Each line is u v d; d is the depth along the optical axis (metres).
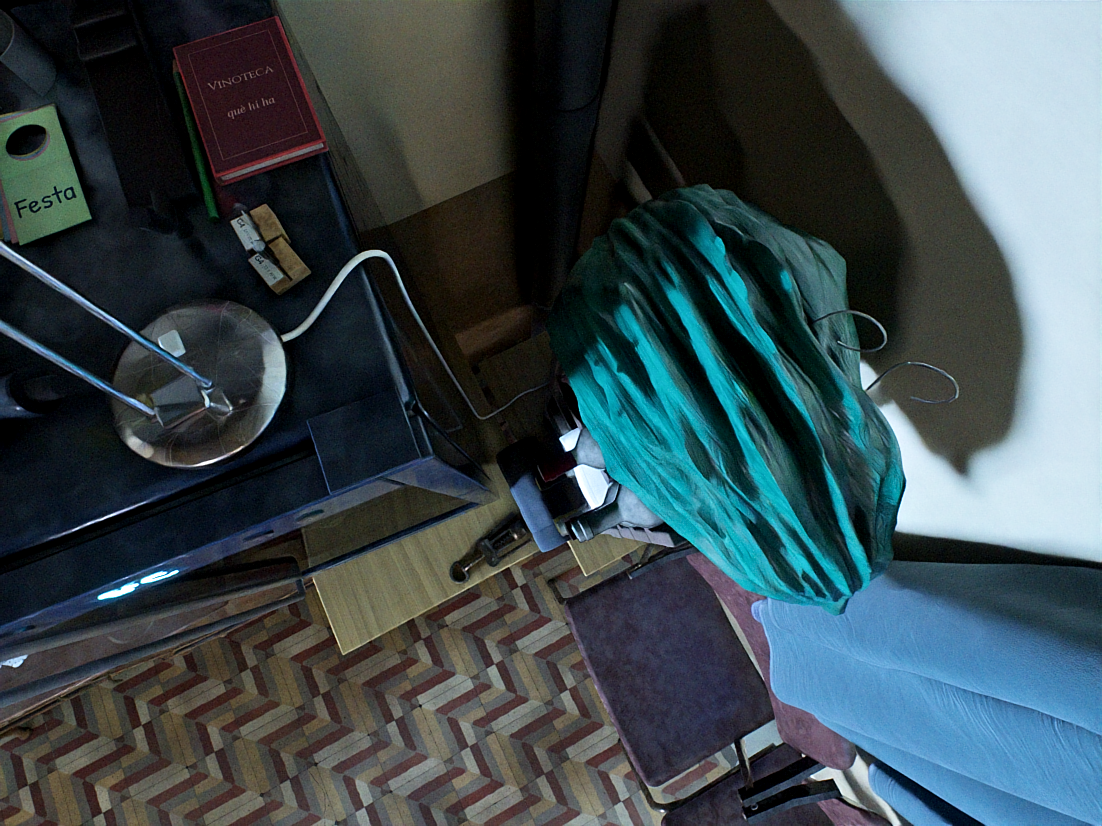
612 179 1.017
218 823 1.647
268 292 0.368
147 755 1.688
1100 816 0.396
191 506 0.334
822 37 0.479
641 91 0.787
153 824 1.644
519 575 1.838
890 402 0.610
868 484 0.409
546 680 1.760
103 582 0.323
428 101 0.777
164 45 0.416
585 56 0.679
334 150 0.477
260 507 0.335
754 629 1.191
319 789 1.674
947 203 0.444
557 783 1.689
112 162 0.390
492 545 1.163
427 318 1.007
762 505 0.429
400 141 0.821
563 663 1.773
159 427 0.319
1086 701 0.380
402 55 0.689
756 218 0.455
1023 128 0.370
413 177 0.909
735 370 0.398
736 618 1.244
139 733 1.702
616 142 0.933
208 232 0.378
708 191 0.459
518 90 0.842
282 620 1.791
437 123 0.824
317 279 0.371
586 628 1.359
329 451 0.335
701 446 0.405
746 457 0.407
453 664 1.767
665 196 0.474
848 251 0.565
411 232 1.050
